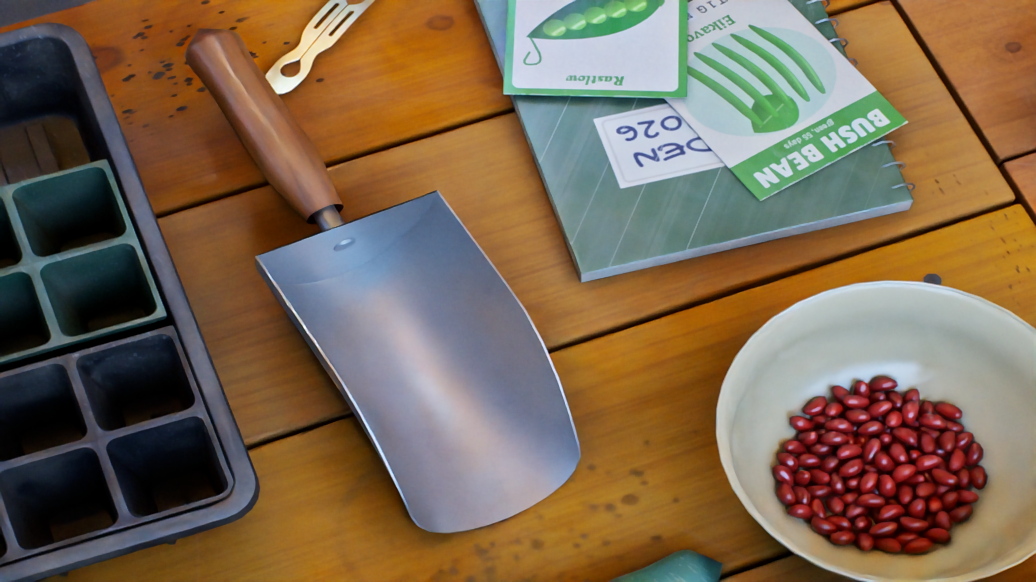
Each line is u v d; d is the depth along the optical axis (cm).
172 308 88.9
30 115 99.5
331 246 92.9
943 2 103.2
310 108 100.2
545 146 98.1
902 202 97.1
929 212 98.3
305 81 100.9
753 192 97.1
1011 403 91.5
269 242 97.1
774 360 91.1
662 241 96.0
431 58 101.5
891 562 89.4
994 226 97.9
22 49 95.1
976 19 102.9
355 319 95.1
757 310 95.9
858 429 91.9
